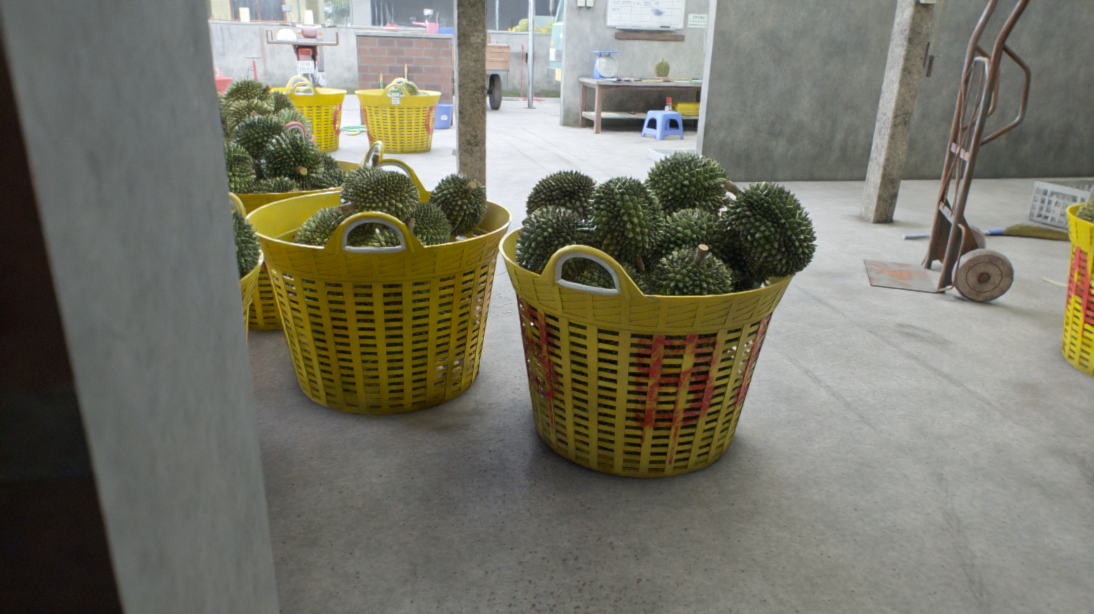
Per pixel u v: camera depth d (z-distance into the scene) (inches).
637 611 50.78
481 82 135.14
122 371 4.41
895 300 115.81
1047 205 170.18
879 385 86.27
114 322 4.32
